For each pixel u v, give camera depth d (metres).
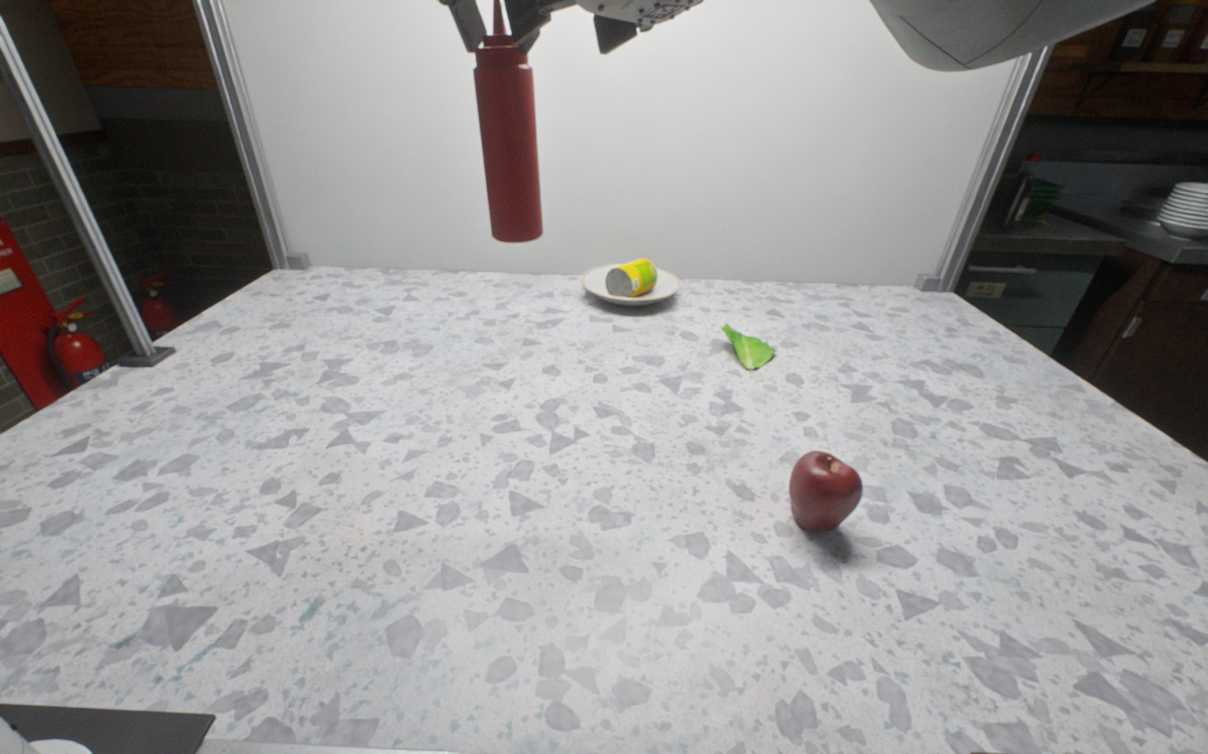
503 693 0.456
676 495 0.672
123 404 0.817
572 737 0.428
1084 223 1.582
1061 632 0.518
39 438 0.741
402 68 1.137
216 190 2.125
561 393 0.873
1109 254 1.360
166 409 0.808
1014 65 1.091
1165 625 0.528
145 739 0.377
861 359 1.001
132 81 1.935
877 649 0.499
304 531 0.607
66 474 0.679
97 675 0.461
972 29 0.249
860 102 1.140
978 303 1.483
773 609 0.533
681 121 1.171
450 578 0.556
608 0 0.348
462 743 0.422
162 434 0.755
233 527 0.609
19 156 1.756
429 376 0.911
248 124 1.174
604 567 0.573
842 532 0.624
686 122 1.172
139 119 2.002
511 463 0.718
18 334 1.764
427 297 1.214
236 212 2.168
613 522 0.630
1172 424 1.584
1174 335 1.439
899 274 1.335
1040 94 1.749
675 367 0.958
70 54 1.899
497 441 0.759
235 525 0.612
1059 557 0.599
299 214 1.310
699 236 1.303
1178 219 1.334
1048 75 1.716
